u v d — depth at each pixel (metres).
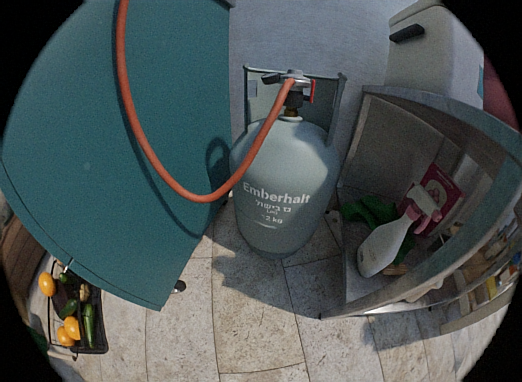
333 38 0.251
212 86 0.322
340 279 0.472
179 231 0.351
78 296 0.177
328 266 0.515
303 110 0.372
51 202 0.052
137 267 0.215
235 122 0.566
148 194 0.234
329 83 0.271
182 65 0.198
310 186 0.273
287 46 0.316
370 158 0.498
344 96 0.384
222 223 0.657
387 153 0.454
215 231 0.624
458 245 0.056
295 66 0.363
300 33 0.270
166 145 0.250
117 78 0.095
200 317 0.365
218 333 0.334
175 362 0.229
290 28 0.263
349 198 0.549
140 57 0.108
